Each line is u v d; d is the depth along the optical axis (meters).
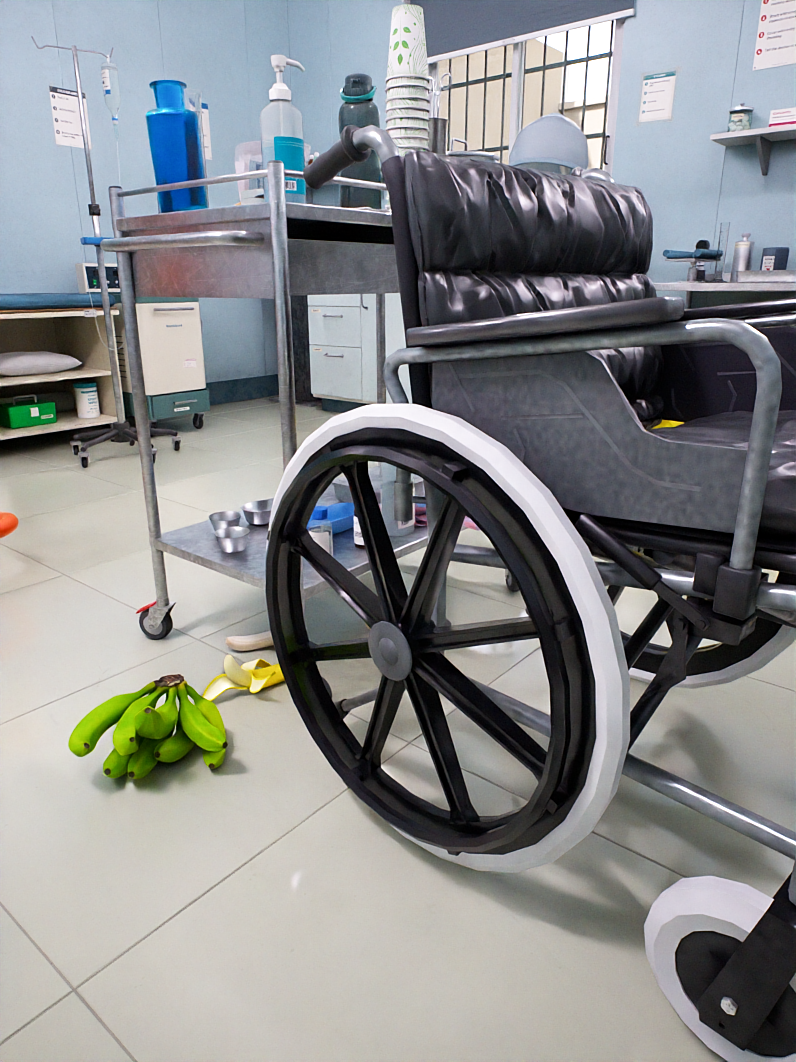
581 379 0.712
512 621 0.797
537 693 1.396
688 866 0.981
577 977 0.826
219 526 1.539
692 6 3.176
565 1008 0.790
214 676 1.463
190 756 1.215
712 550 0.672
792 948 0.628
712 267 3.383
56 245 3.796
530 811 0.788
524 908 0.917
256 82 4.510
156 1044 0.755
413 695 0.934
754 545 0.625
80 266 3.722
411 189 0.827
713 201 3.312
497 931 0.885
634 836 1.035
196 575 1.969
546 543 0.730
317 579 1.314
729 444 0.785
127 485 2.856
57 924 0.897
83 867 0.985
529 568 0.729
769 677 1.448
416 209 0.829
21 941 0.874
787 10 2.963
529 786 1.138
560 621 0.729
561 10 3.509
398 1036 0.762
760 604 0.647
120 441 3.281
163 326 3.586
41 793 1.129
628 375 1.099
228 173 4.489
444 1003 0.796
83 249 3.906
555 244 0.959
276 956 0.853
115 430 3.258
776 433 0.875
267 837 1.036
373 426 0.874
